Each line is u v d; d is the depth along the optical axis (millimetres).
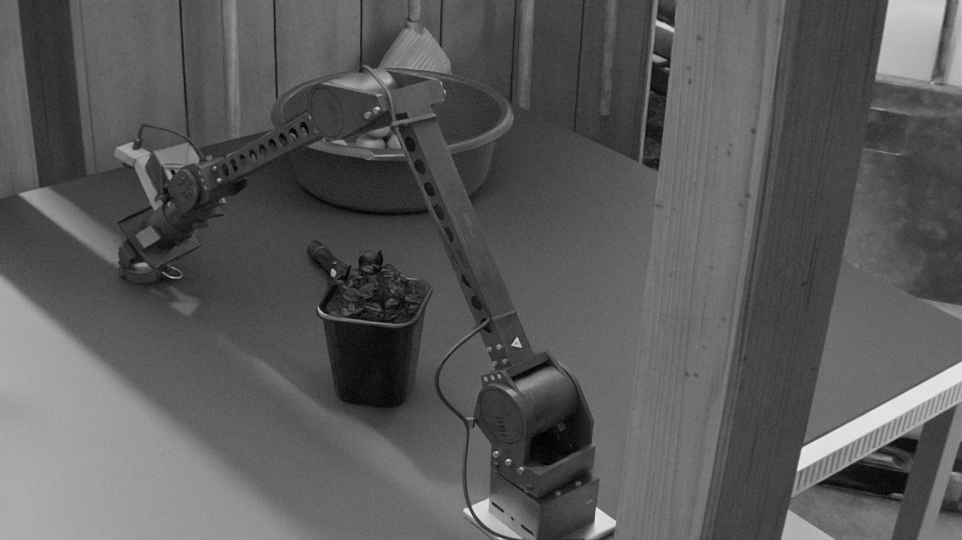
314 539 1460
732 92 840
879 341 1875
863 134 881
